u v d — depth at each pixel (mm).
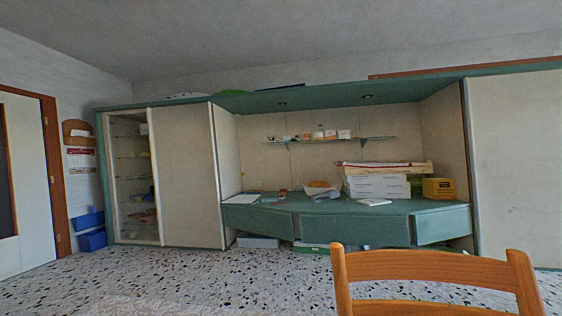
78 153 1398
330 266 1062
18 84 1140
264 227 1069
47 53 1283
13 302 854
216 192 1246
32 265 1129
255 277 982
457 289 849
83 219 1366
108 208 1414
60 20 1057
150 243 1376
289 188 1596
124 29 1143
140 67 1595
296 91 1121
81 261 1204
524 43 1297
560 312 711
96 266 1138
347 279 370
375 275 372
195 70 1676
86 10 995
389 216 893
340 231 927
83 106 1460
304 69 1569
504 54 1319
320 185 1322
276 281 944
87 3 952
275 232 1030
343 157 1511
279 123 1598
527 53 1295
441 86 1112
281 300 815
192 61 1526
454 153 1102
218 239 1277
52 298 872
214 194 1274
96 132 1400
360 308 364
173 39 1248
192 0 954
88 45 1283
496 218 988
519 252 333
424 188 1194
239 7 1006
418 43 1377
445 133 1160
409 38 1315
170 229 1342
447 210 951
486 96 982
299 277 971
